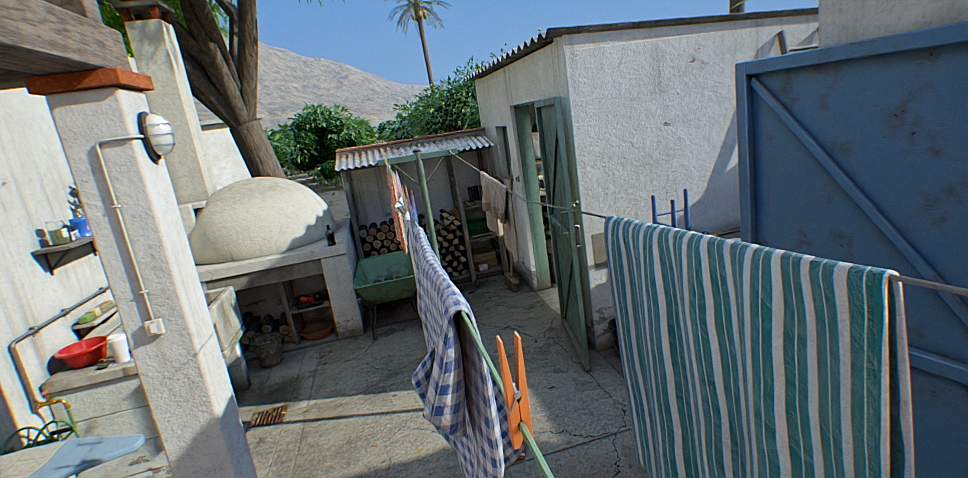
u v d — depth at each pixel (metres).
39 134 3.155
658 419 0.942
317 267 4.823
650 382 0.964
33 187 3.005
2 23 1.353
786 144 1.847
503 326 4.749
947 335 1.511
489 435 0.555
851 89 1.602
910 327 1.600
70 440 2.143
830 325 0.547
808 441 0.620
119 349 2.843
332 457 3.176
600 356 3.928
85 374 2.782
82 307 3.240
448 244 6.046
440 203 6.440
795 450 0.640
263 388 4.234
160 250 2.012
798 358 0.610
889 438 0.531
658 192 3.904
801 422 0.625
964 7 1.353
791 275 0.591
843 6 1.683
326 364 4.504
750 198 2.007
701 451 0.849
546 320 4.740
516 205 5.601
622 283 1.026
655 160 3.845
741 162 1.998
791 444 0.643
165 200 2.089
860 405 0.525
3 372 2.523
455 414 0.549
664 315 0.876
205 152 5.245
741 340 0.699
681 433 0.903
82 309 3.236
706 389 0.794
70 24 1.682
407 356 4.423
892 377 0.514
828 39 1.759
